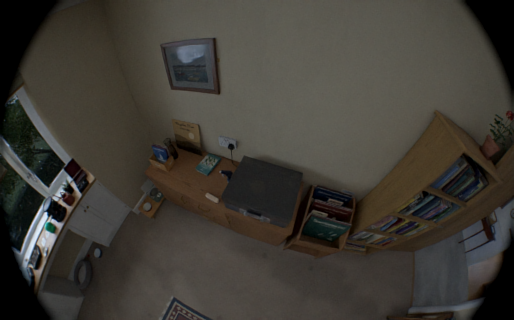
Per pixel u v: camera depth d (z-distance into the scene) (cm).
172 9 50.7
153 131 148.2
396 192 69.7
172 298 106.7
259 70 69.9
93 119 83.4
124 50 75.9
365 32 39.8
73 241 91.6
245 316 104.4
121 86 99.6
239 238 157.3
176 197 132.2
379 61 45.7
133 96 114.9
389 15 29.7
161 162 126.2
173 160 125.3
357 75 54.7
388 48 39.8
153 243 141.4
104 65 74.0
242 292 120.5
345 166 96.3
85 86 65.6
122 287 99.0
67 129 61.3
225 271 133.3
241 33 57.3
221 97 89.8
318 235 115.0
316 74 62.2
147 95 108.2
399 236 89.8
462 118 36.7
